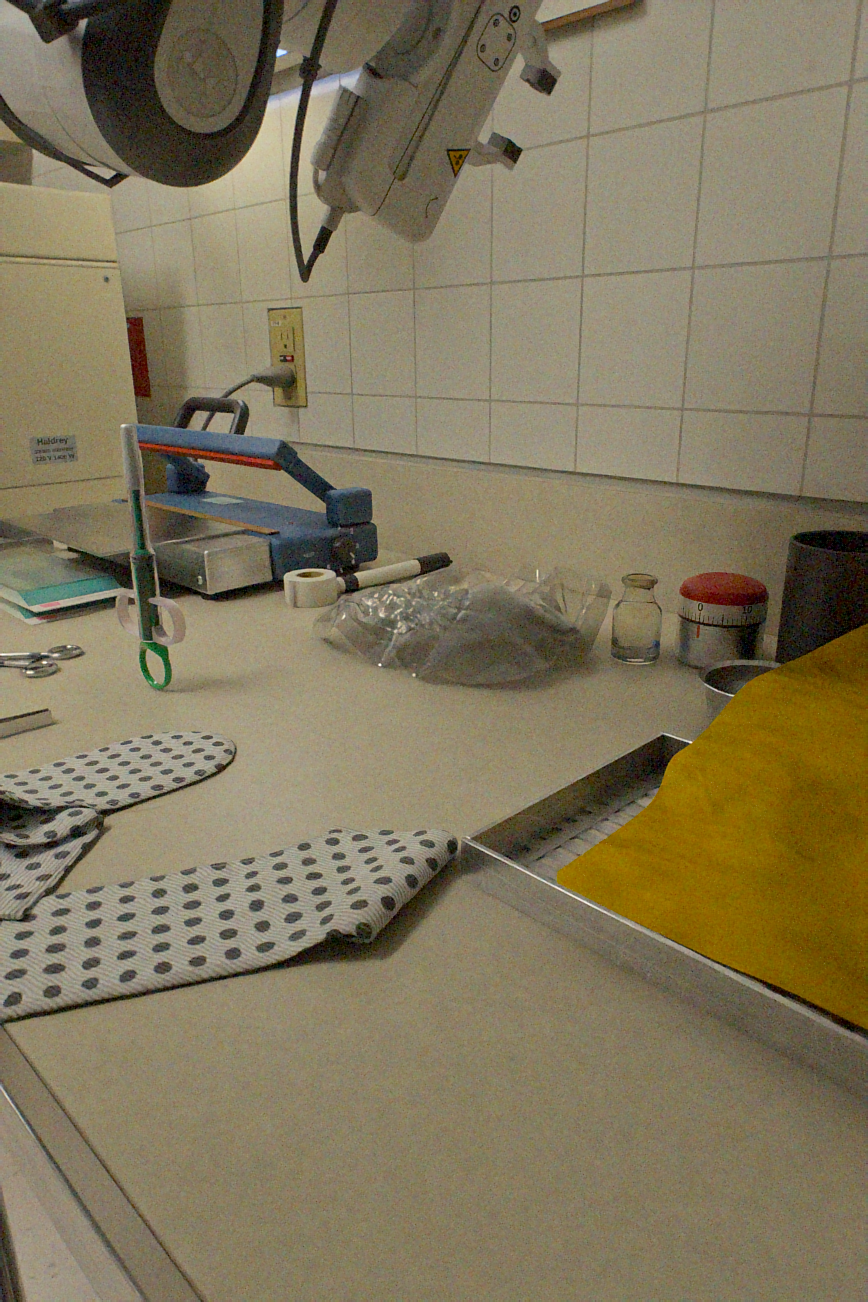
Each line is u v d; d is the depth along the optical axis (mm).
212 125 405
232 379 1199
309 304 1049
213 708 579
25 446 1134
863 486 651
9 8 420
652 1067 288
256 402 1172
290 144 1007
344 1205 242
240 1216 240
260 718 563
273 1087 281
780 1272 224
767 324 674
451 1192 246
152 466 1383
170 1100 277
